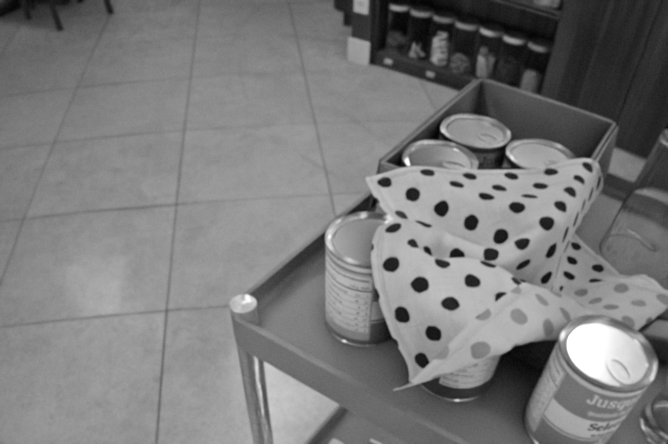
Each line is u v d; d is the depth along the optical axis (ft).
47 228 6.571
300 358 1.578
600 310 1.644
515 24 8.659
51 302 5.830
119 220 6.649
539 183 1.627
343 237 1.508
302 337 1.703
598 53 7.154
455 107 1.929
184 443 4.853
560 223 1.496
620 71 7.147
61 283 6.001
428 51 9.258
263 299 1.779
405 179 1.606
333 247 1.482
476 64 9.004
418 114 8.299
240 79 8.934
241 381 5.246
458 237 1.595
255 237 6.462
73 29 10.506
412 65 8.961
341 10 10.251
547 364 1.384
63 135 7.885
